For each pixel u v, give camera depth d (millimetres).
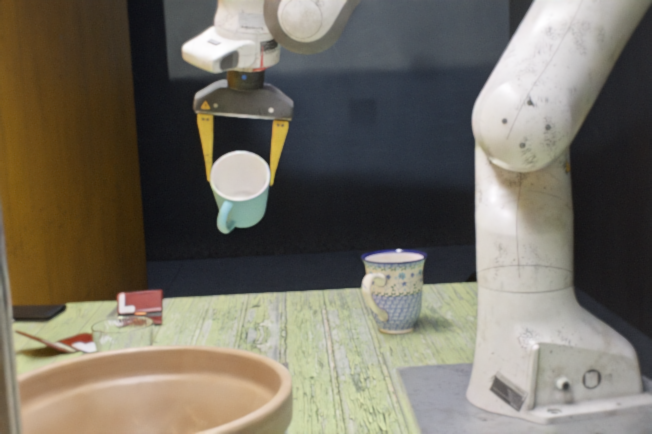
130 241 4598
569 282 1047
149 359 971
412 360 1305
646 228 4284
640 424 998
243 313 1618
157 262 6782
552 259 1025
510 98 934
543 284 1026
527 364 1022
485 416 1042
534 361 1018
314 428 1066
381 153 6772
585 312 1066
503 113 935
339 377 1245
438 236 6879
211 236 6812
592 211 5040
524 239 1019
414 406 1084
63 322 1613
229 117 6690
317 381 1233
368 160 6776
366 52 6662
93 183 3801
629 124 4430
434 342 1388
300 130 6724
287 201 6796
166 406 958
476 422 1025
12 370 540
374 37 6649
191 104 6666
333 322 1530
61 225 3239
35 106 2981
